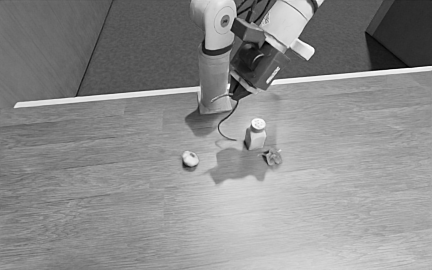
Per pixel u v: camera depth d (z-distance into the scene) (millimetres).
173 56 2396
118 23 2894
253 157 593
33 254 443
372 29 2652
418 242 460
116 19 2969
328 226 479
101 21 2795
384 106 721
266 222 484
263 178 553
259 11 3150
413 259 440
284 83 800
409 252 448
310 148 612
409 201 516
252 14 333
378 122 676
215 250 449
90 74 2184
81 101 735
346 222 485
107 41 2596
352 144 622
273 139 632
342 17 3034
